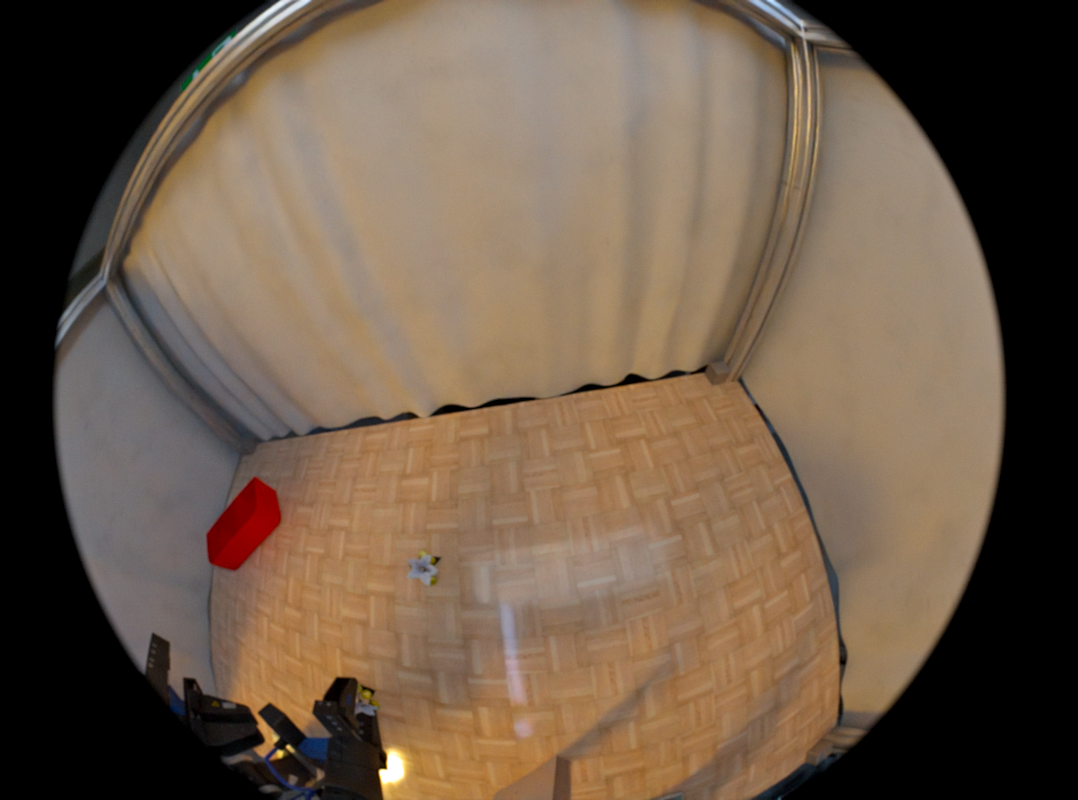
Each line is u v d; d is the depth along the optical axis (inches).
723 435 16.08
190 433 12.73
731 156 7.47
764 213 9.97
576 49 4.36
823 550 28.32
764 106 4.48
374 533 14.55
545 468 16.59
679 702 6.27
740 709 4.47
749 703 4.50
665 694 6.87
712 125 6.46
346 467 17.98
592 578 12.03
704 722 4.77
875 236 3.69
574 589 11.78
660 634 9.33
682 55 3.63
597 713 6.88
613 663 8.78
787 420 13.98
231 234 7.01
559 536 13.78
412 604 11.64
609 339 16.75
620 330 16.23
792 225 8.22
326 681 7.25
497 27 3.26
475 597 11.92
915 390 3.31
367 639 9.92
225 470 16.94
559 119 7.18
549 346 16.39
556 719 6.91
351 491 16.61
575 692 7.95
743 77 3.44
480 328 15.58
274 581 11.48
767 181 8.27
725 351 19.75
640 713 6.40
